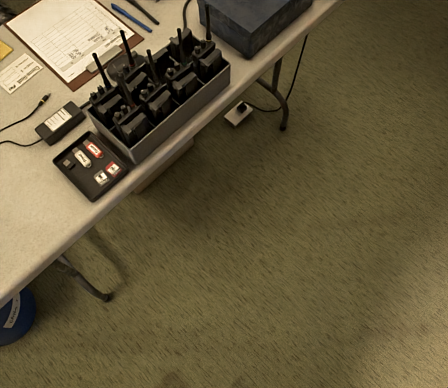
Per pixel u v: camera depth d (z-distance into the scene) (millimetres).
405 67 1870
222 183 1669
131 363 1409
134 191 1637
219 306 1475
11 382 1398
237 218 1606
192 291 1500
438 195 1616
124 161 889
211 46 861
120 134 852
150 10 1064
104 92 823
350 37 1951
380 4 2028
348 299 1470
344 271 1510
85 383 1389
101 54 1006
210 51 870
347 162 1688
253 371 1386
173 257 1553
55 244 820
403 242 1546
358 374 1372
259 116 1791
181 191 1661
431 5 2014
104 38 1027
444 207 1596
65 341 1445
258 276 1513
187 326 1451
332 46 1933
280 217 1602
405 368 1374
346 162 1688
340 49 1924
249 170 1688
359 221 1585
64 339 1448
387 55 1901
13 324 1330
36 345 1443
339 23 1988
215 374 1386
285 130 1758
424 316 1438
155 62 870
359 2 2038
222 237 1578
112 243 1583
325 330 1430
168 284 1513
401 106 1787
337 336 1421
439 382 1354
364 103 1800
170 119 859
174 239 1581
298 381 1369
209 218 1610
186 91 850
